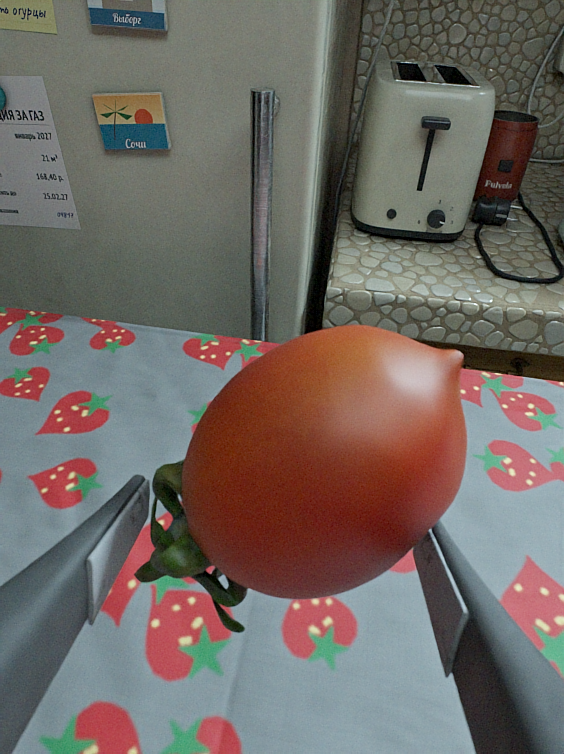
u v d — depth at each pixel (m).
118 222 0.557
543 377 0.662
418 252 0.655
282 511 0.087
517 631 0.082
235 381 0.104
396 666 0.254
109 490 0.333
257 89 0.401
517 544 0.311
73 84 0.468
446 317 0.584
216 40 0.426
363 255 0.647
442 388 0.093
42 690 0.076
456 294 0.575
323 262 1.260
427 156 0.604
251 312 0.539
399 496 0.086
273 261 0.559
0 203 0.565
